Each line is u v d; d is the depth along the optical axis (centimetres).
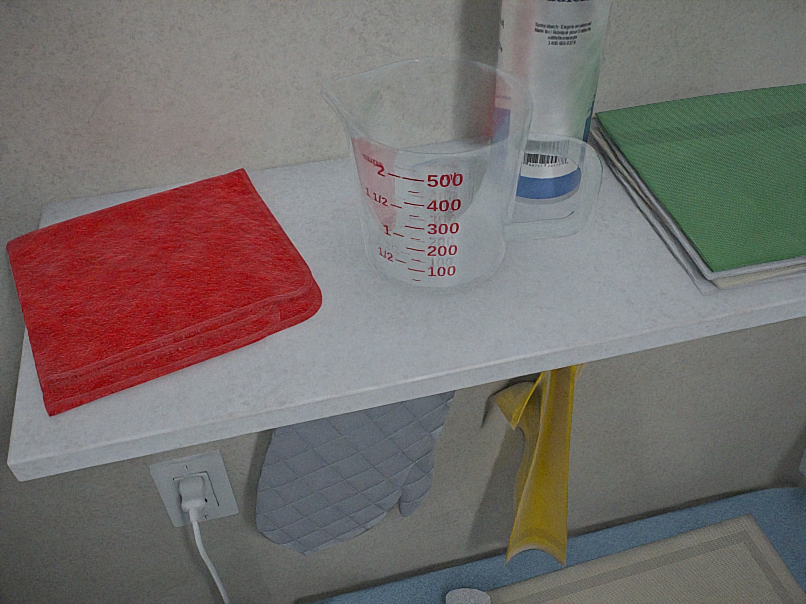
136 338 42.9
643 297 45.7
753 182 50.9
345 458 72.6
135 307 44.6
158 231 49.6
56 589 87.0
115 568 87.1
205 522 85.3
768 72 61.5
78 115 49.7
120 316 44.1
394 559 102.3
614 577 97.8
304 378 41.6
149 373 41.5
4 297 58.0
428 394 42.7
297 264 47.7
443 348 43.0
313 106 53.5
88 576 86.8
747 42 58.9
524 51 45.2
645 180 51.3
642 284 46.5
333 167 55.8
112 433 39.2
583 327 44.0
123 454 39.7
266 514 77.2
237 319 44.1
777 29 58.8
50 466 39.0
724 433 101.1
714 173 51.7
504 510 100.6
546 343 43.2
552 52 44.6
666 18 55.7
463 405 82.2
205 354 42.4
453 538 102.4
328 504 77.7
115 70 48.3
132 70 48.6
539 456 83.0
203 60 49.3
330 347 43.2
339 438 70.4
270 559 94.3
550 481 84.0
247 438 76.9
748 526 102.6
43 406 40.5
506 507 100.1
